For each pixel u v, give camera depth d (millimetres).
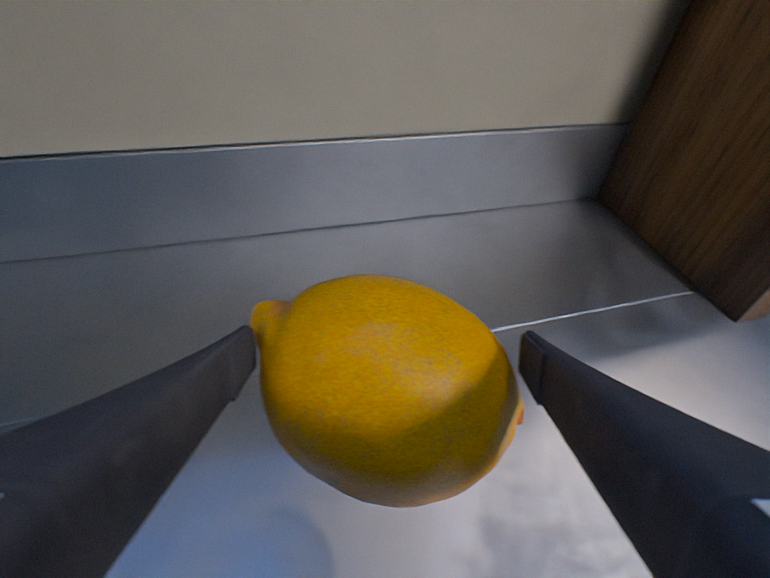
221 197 387
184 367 99
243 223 413
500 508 252
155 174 356
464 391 116
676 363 344
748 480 62
